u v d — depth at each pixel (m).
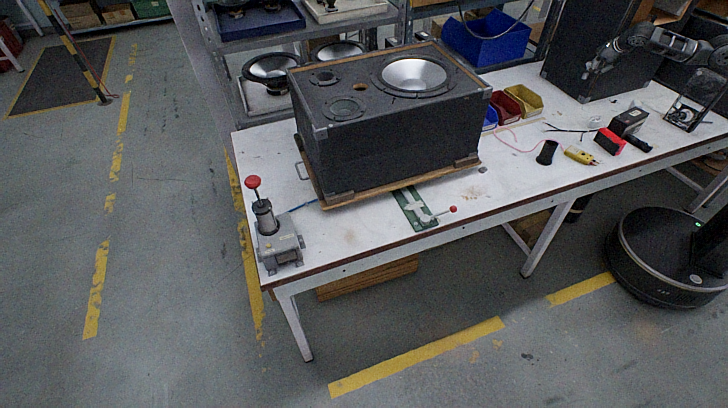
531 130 1.587
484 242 2.158
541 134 1.566
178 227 2.311
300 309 1.900
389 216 1.274
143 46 4.205
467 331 1.793
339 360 1.717
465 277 2.000
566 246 2.120
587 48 1.602
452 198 1.324
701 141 1.501
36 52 4.182
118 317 1.901
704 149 1.596
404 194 1.319
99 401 1.627
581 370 1.653
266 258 1.086
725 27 1.529
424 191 1.352
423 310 1.876
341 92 1.192
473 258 2.083
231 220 2.337
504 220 1.390
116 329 1.856
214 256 2.148
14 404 1.629
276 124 1.677
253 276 2.046
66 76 3.749
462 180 1.386
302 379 1.664
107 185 2.601
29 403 1.630
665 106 1.672
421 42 1.393
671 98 1.724
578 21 1.607
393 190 1.347
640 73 1.703
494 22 2.139
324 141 1.059
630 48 1.300
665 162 1.545
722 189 2.163
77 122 3.166
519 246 2.130
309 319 1.861
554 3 1.832
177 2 1.622
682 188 2.408
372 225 1.249
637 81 1.738
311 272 1.144
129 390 1.654
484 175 1.402
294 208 1.303
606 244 1.998
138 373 1.704
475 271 2.024
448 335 1.782
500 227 2.231
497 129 1.597
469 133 1.260
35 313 1.931
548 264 2.041
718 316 1.806
